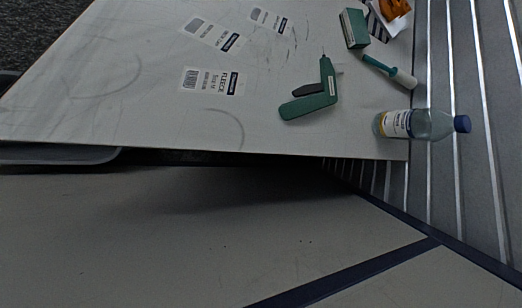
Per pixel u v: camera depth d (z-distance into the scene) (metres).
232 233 0.316
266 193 0.535
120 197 0.398
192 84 0.278
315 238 0.332
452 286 0.255
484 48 0.481
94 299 0.179
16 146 0.512
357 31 0.476
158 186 0.487
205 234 0.304
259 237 0.314
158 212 0.355
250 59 0.338
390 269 0.274
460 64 0.524
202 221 0.342
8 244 0.233
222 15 0.324
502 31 0.457
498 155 0.381
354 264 0.275
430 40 0.663
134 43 0.250
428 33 0.679
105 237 0.267
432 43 0.643
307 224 0.380
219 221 0.350
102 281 0.198
